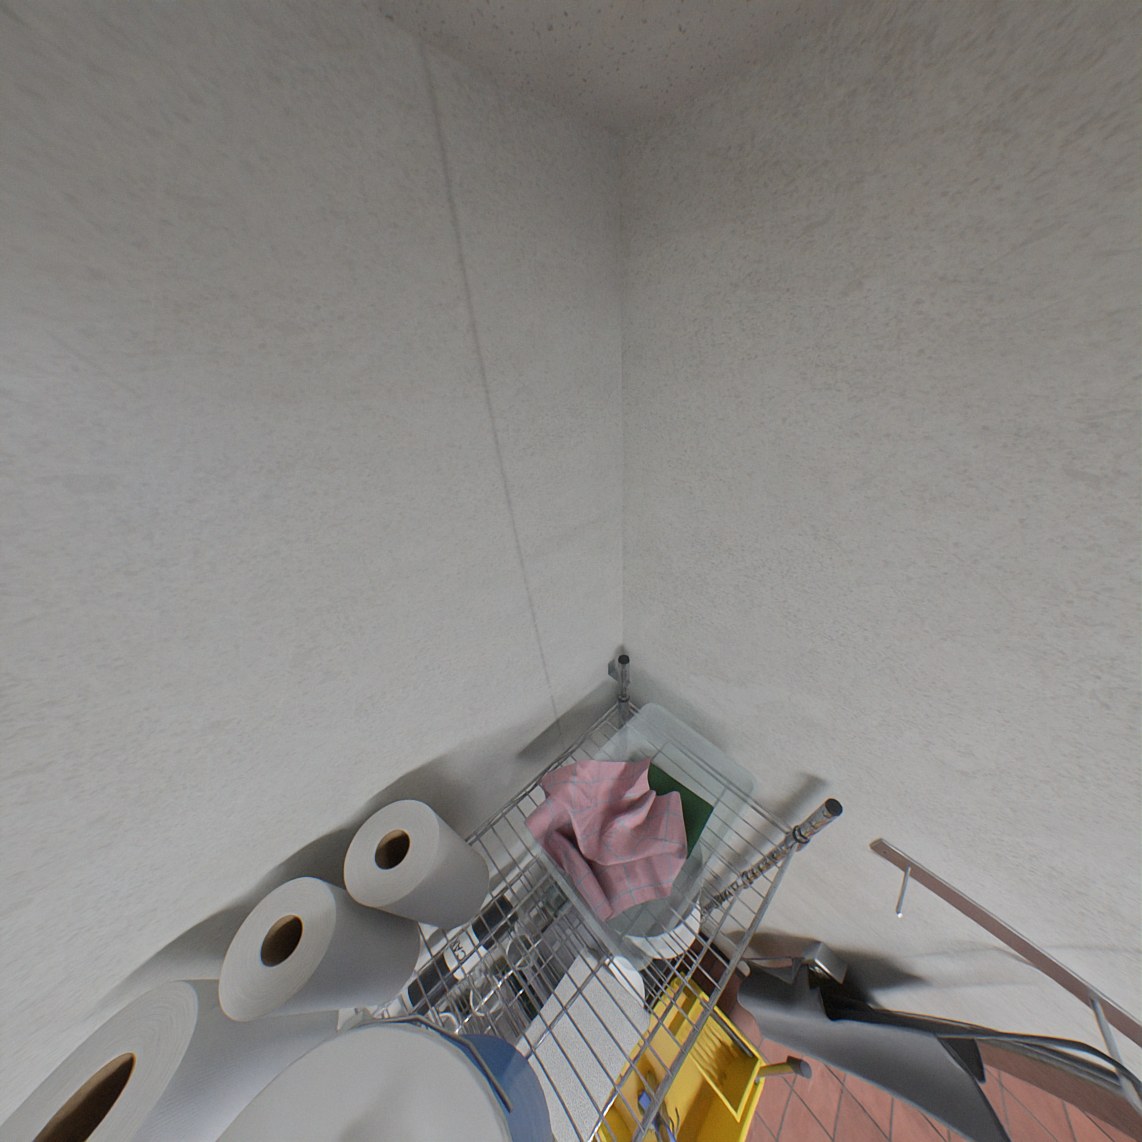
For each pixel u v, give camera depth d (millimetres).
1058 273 161
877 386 255
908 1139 980
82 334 144
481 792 592
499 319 298
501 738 569
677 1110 1000
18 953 218
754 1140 991
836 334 258
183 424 185
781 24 176
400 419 277
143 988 288
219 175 153
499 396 330
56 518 160
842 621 368
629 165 297
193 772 258
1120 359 159
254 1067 269
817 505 334
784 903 755
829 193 215
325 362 225
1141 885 249
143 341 159
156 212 145
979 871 357
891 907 496
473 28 173
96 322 146
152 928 274
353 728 360
